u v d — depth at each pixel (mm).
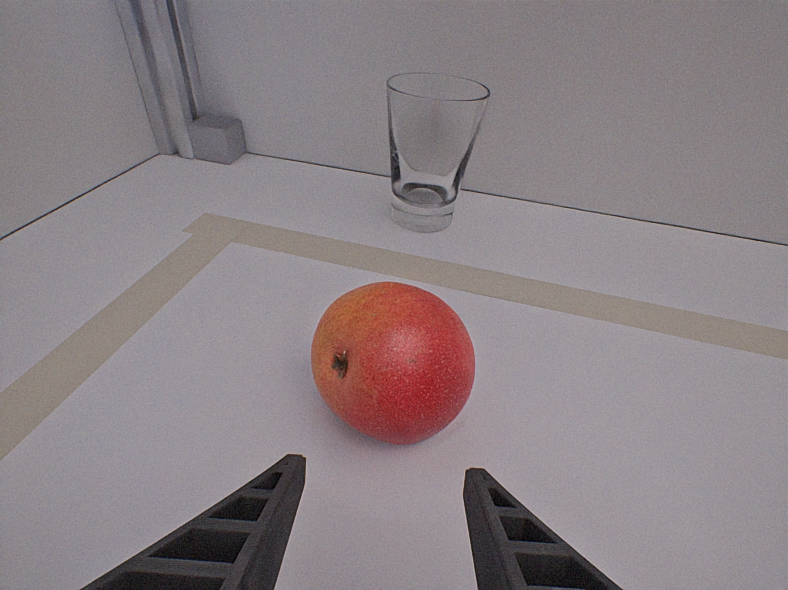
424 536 170
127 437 193
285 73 393
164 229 327
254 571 69
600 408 226
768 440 218
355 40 362
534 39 333
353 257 317
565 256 341
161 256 300
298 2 355
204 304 265
